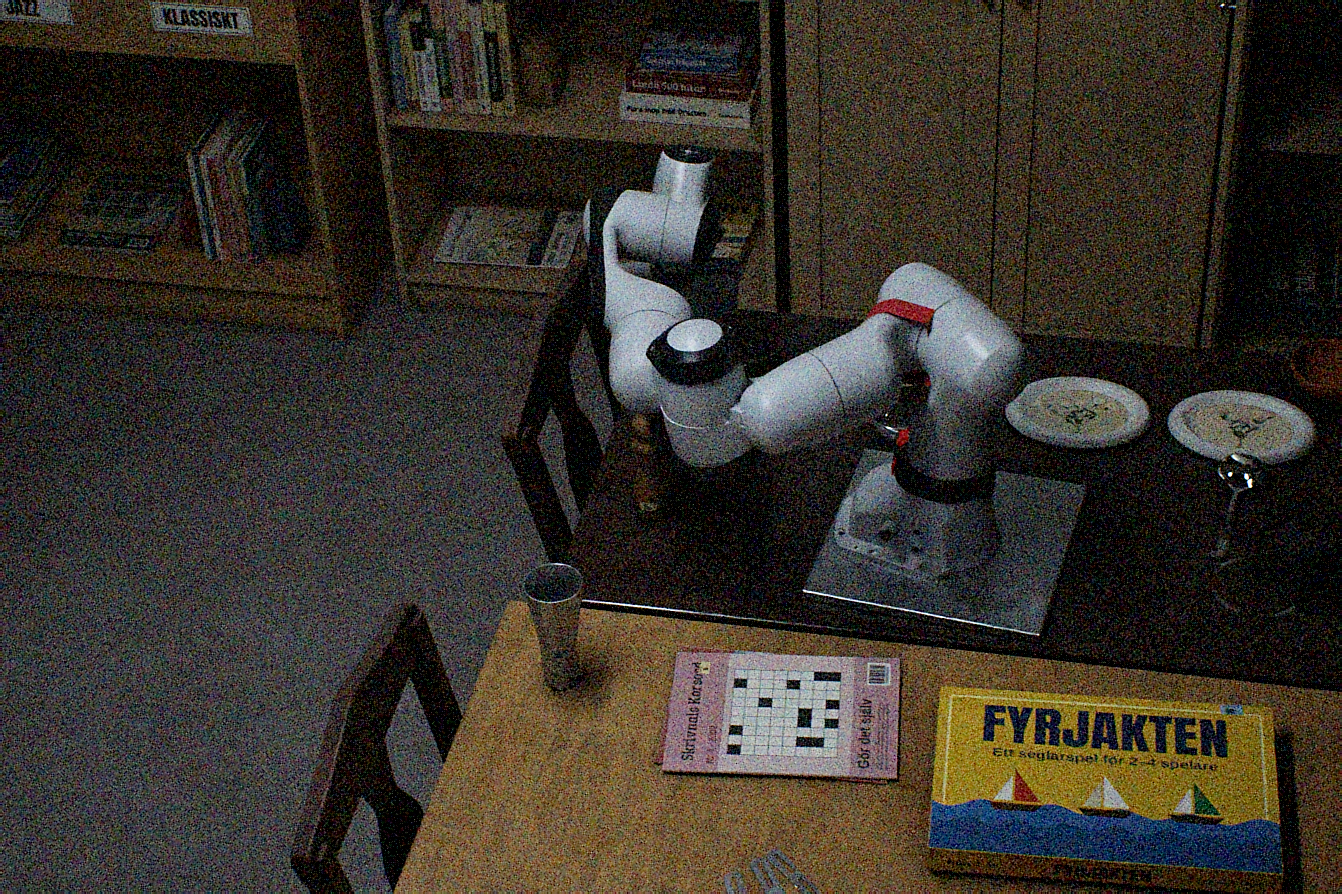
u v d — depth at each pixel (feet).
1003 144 15.129
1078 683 10.200
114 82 17.627
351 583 14.758
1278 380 11.810
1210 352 12.014
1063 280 15.660
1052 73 14.788
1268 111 15.097
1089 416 11.614
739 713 10.124
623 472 11.506
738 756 9.930
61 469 15.780
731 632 10.552
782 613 10.680
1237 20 12.845
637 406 10.323
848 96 15.186
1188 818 9.386
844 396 9.940
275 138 16.895
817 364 9.967
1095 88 14.787
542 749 10.054
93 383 16.503
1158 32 14.475
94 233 17.178
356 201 16.683
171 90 17.562
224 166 16.407
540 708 10.244
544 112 16.046
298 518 15.268
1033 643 10.451
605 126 15.868
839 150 15.435
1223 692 10.116
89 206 17.462
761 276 16.585
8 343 16.923
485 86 15.940
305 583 14.780
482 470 15.553
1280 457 11.281
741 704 10.165
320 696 13.999
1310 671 10.234
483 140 17.260
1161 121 14.825
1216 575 10.732
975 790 9.557
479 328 16.782
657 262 11.180
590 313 12.029
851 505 11.108
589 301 11.890
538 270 16.777
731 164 16.937
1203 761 9.617
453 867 9.571
